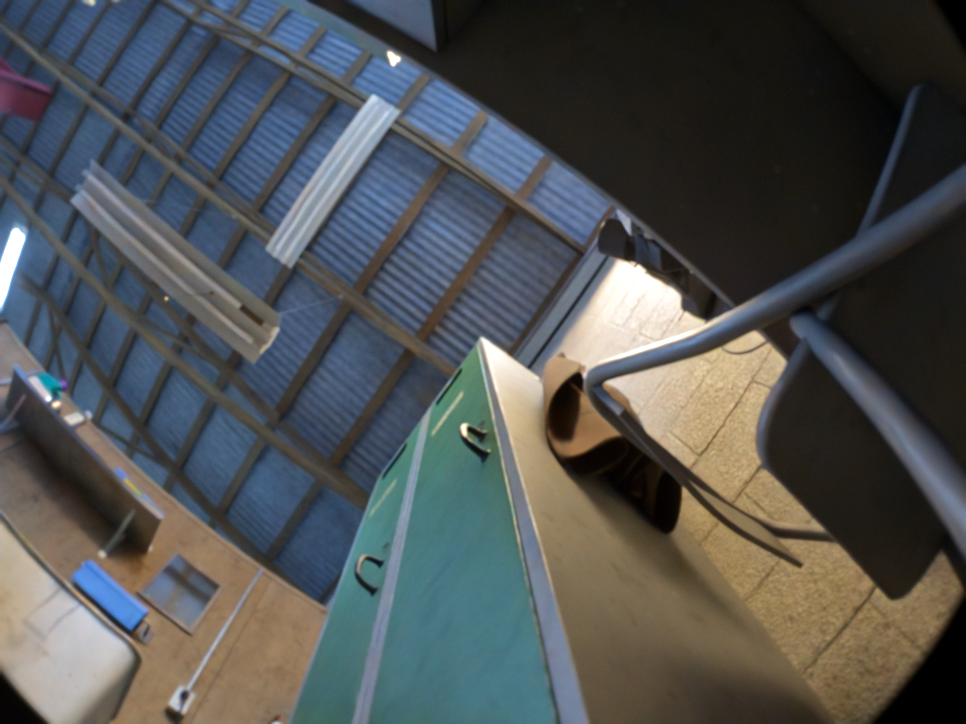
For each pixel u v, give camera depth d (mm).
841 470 284
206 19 4560
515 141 3868
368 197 4095
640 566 503
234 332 1903
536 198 3828
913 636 312
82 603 756
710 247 551
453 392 1439
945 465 126
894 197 263
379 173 4095
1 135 4196
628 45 527
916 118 256
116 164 4740
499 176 3883
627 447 742
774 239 549
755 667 380
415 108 4057
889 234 215
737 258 552
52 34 4031
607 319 2250
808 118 532
